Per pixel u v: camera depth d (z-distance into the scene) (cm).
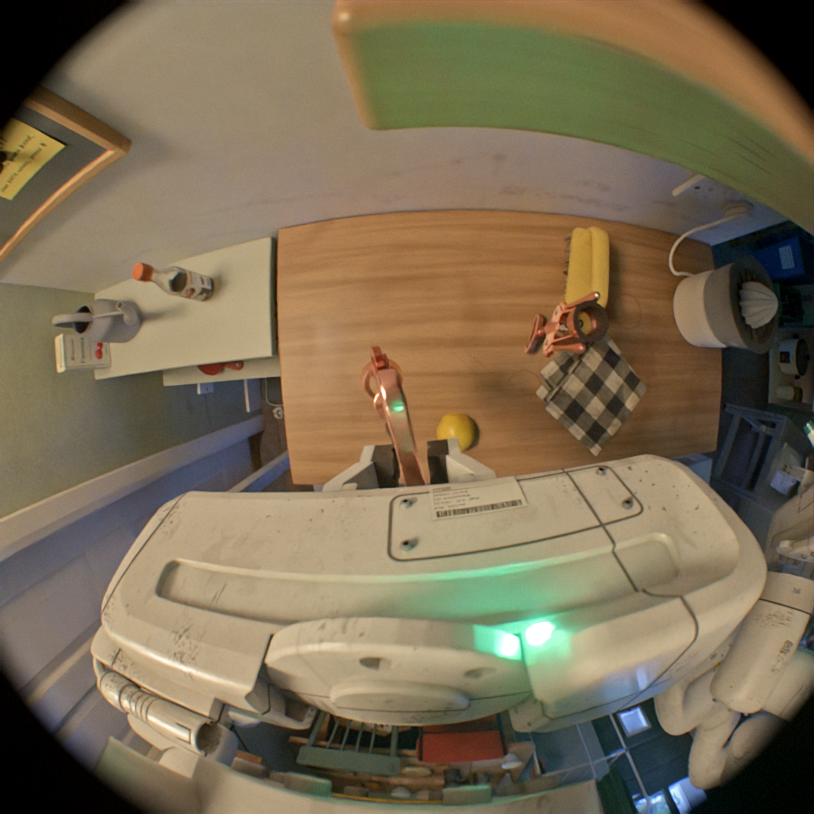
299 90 17.3
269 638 5.5
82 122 9.3
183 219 34.6
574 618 5.1
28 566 28.8
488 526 8.3
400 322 46.8
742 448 135.0
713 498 6.6
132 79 9.1
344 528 8.9
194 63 10.7
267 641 5.4
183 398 88.8
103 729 25.3
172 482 88.4
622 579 6.0
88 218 23.8
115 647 5.2
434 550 7.8
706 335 38.0
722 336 37.5
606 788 65.8
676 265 43.3
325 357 47.9
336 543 8.4
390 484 14.4
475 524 8.5
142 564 7.2
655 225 41.6
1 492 24.0
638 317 45.1
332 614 6.4
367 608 6.6
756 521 119.0
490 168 32.3
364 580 7.3
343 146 26.9
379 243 45.4
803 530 13.3
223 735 22.3
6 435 27.2
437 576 7.1
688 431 47.0
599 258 36.4
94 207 22.4
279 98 17.8
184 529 8.9
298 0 8.2
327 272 46.2
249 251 48.5
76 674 28.4
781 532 18.1
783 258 92.7
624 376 46.0
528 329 46.2
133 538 66.2
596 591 6.0
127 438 63.6
